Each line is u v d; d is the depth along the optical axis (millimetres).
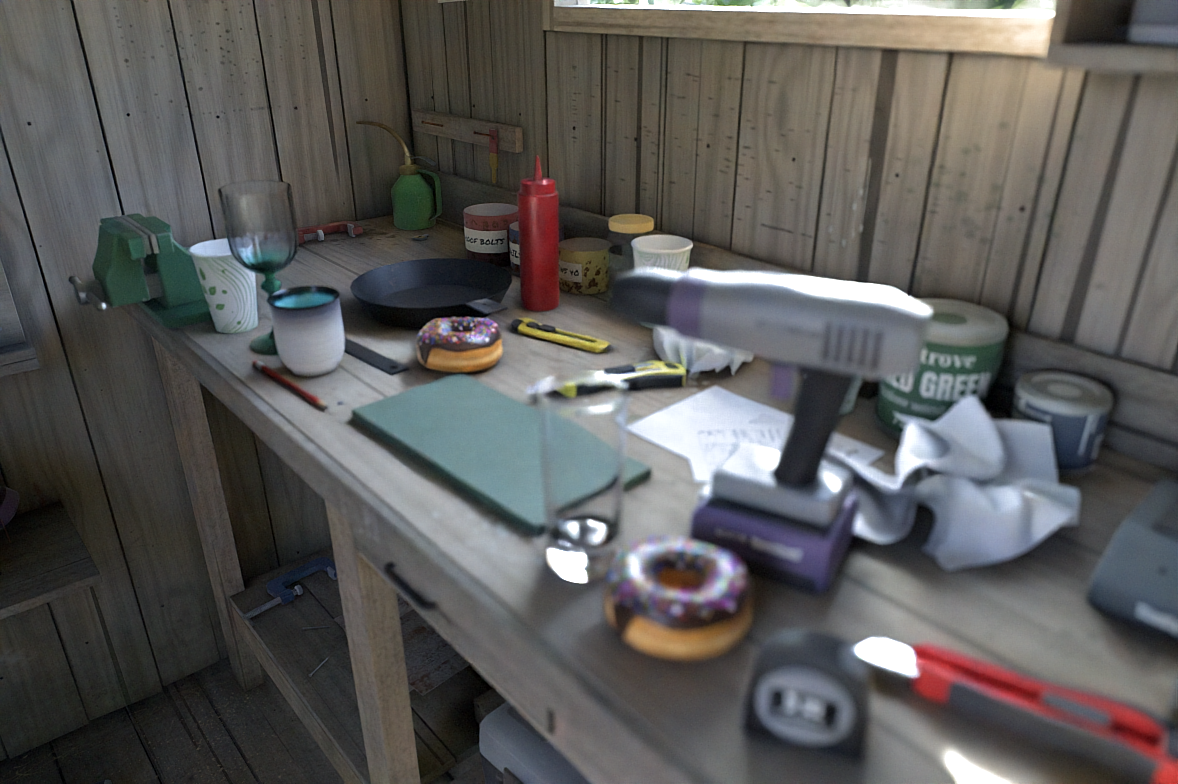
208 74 1435
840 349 563
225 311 1108
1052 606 625
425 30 1568
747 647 587
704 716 532
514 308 1211
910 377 824
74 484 1513
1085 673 564
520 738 1121
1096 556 679
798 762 500
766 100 1042
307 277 1345
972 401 757
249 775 1581
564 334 1102
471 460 798
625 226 1138
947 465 669
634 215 1181
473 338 984
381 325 1152
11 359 1293
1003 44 809
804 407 601
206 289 1098
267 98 1509
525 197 1130
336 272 1368
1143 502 656
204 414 1515
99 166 1377
